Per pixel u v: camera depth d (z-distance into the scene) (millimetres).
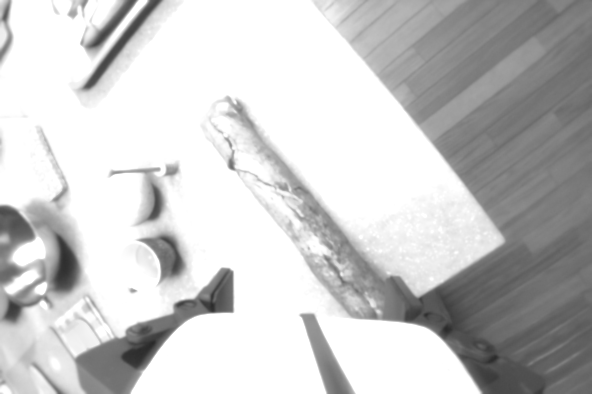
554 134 1058
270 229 387
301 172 365
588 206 1059
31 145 456
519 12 1020
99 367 104
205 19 366
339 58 334
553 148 1066
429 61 1134
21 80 463
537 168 1092
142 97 405
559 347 1157
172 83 390
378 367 87
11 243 486
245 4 351
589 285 1095
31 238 499
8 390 628
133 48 398
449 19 1090
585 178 1048
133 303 465
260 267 399
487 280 1200
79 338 485
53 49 415
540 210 1110
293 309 396
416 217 340
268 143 370
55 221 485
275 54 351
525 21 1020
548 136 1064
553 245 1114
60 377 548
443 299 1257
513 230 1147
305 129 356
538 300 1157
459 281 1230
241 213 394
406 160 333
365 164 345
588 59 979
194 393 75
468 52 1093
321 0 1197
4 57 469
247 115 371
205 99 382
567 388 1167
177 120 397
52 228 489
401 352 96
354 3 1167
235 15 356
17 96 470
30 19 414
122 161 429
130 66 403
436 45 1118
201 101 384
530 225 1128
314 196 366
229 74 369
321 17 332
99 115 428
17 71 463
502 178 1131
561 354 1158
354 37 1189
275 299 400
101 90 421
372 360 90
